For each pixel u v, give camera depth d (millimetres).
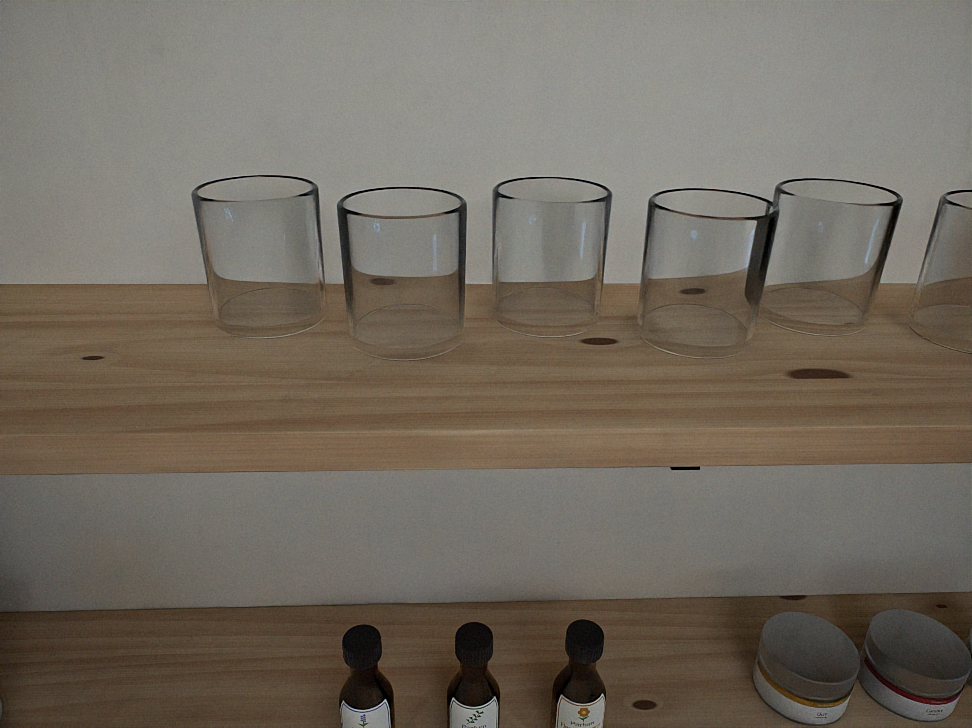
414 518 597
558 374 381
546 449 335
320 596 630
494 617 622
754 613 630
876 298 491
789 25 444
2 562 598
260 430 326
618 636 605
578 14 436
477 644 474
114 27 428
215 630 604
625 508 602
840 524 620
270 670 569
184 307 458
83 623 609
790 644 541
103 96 445
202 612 622
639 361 397
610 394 362
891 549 635
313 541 603
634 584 640
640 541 618
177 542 597
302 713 534
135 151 460
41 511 578
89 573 607
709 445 338
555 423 336
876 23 446
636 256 505
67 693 547
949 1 442
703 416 344
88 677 560
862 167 485
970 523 626
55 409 340
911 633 553
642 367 390
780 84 459
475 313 456
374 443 329
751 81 458
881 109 469
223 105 450
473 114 459
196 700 543
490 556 618
